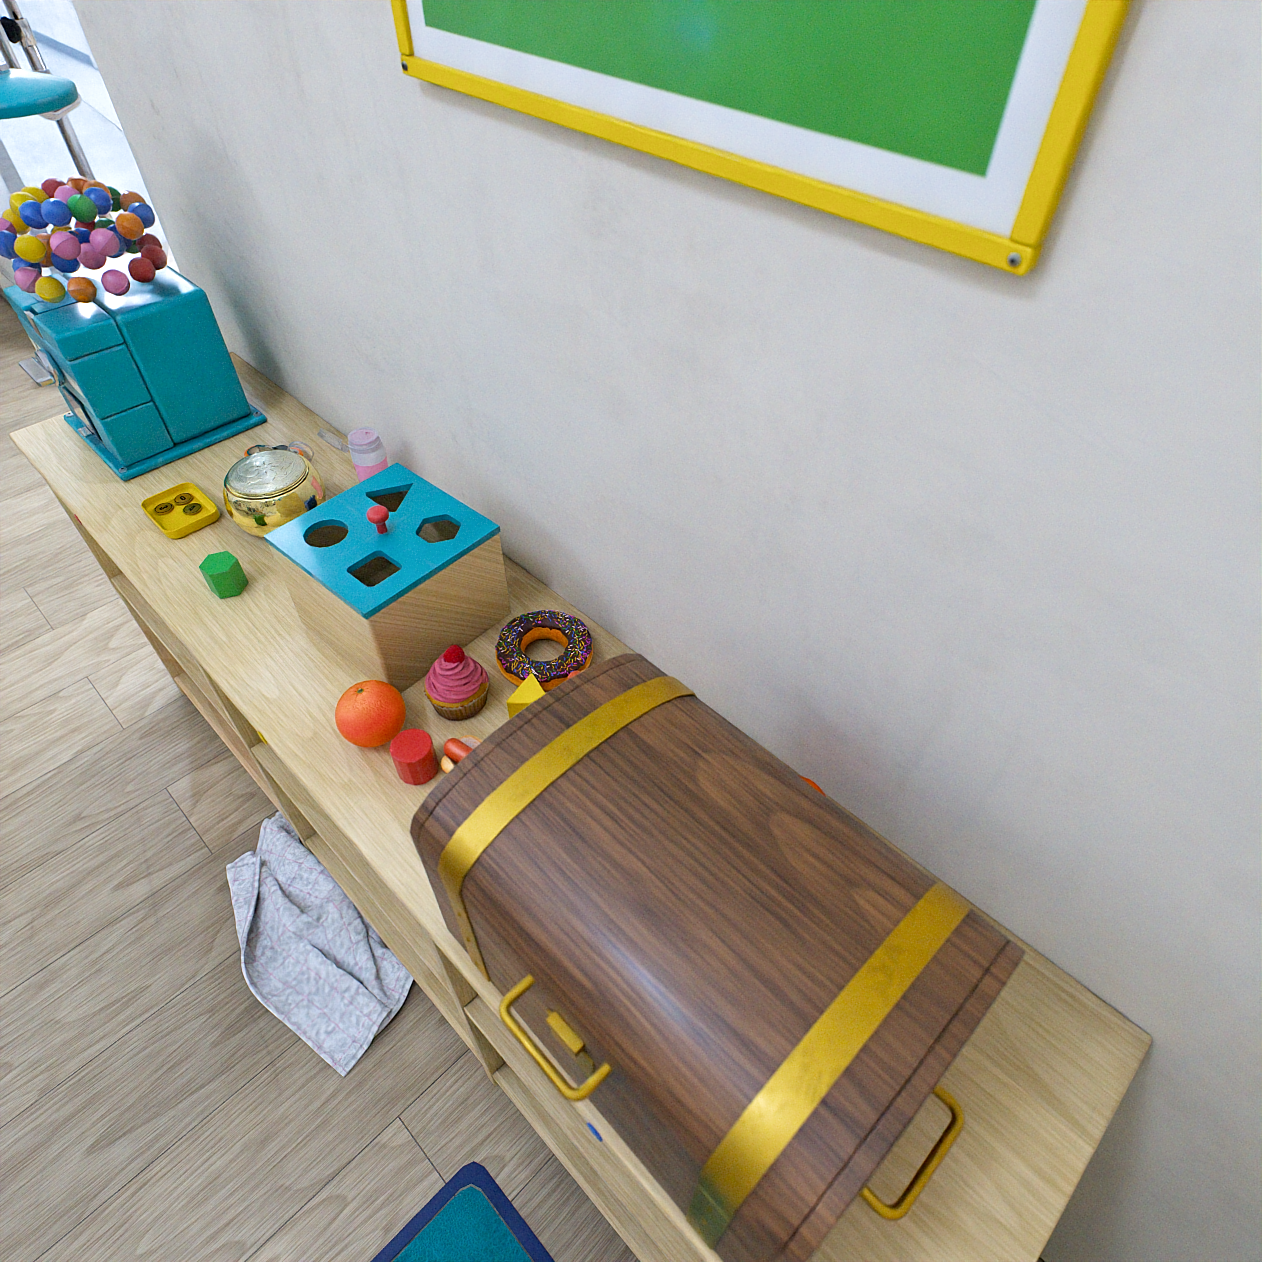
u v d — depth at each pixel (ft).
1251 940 1.698
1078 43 1.091
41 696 5.300
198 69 3.020
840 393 1.719
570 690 1.964
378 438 3.380
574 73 1.746
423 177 2.373
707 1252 1.758
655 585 2.627
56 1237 3.361
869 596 1.968
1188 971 1.866
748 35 1.428
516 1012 2.093
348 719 2.514
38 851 4.548
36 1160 3.545
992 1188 1.837
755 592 2.276
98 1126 3.634
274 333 3.862
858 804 2.455
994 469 1.556
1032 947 2.220
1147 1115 2.244
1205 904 1.734
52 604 5.878
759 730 2.634
